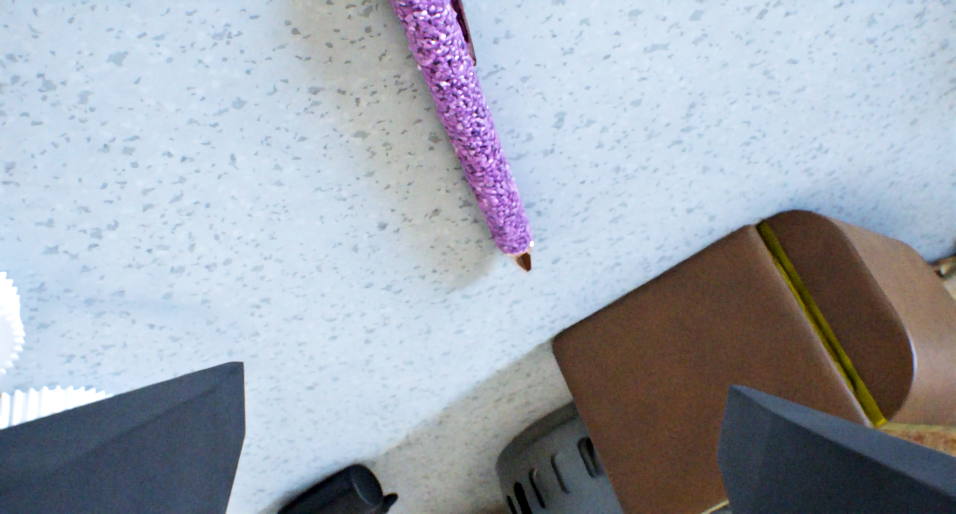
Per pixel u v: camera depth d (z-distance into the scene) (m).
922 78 0.296
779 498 0.109
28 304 0.244
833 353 0.312
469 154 0.237
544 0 0.218
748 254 0.328
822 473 0.100
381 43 0.213
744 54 0.258
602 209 0.296
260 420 0.332
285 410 0.332
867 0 0.257
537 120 0.252
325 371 0.320
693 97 0.266
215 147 0.221
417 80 0.225
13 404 0.271
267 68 0.208
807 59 0.269
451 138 0.235
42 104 0.196
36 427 0.086
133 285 0.251
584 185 0.282
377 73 0.219
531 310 0.333
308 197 0.246
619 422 0.331
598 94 0.251
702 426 0.318
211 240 0.247
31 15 0.179
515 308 0.328
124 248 0.239
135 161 0.217
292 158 0.233
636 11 0.231
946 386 0.310
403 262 0.284
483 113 0.227
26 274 0.234
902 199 0.358
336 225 0.259
